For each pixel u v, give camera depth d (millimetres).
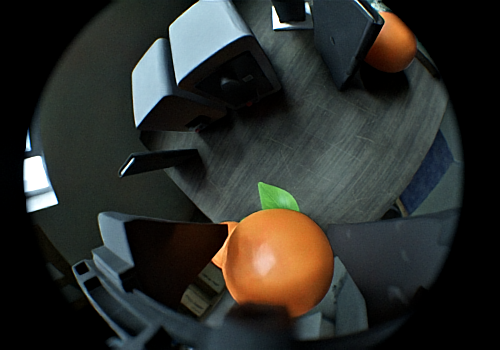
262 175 265
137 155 185
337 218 219
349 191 203
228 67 123
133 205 611
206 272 1257
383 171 170
